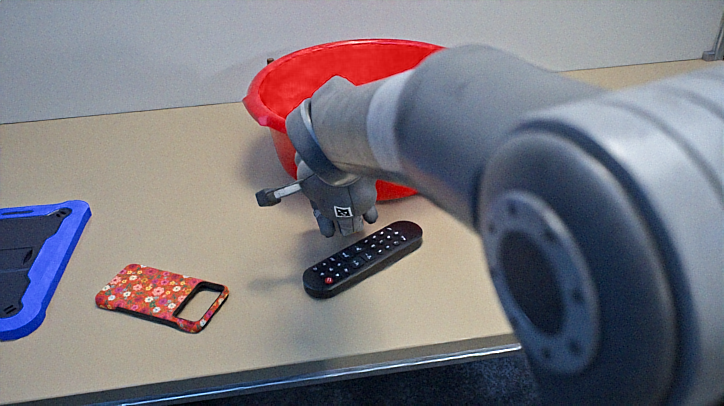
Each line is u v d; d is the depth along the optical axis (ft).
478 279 2.468
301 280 2.500
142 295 2.399
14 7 3.468
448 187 0.841
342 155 1.443
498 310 2.317
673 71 4.176
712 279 0.471
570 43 4.129
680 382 0.507
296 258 2.620
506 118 0.750
